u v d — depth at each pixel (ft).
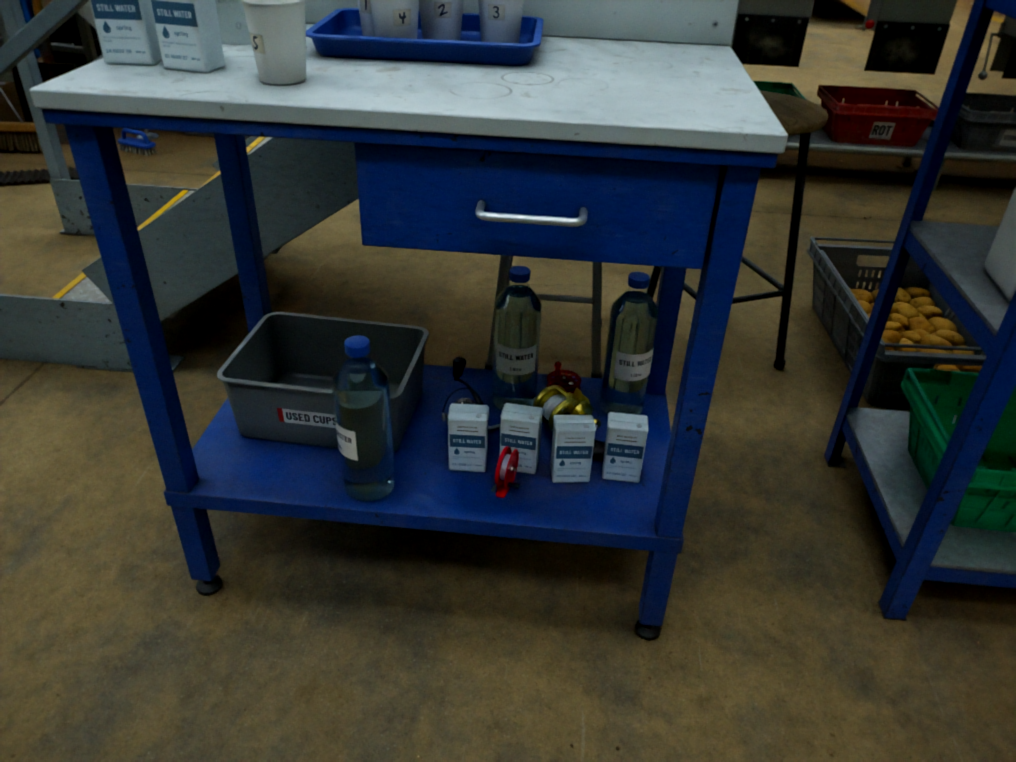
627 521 4.017
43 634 4.274
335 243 8.514
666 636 4.391
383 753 3.777
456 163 2.979
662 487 3.856
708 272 3.122
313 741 3.817
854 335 6.522
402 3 3.388
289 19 2.924
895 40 9.526
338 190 5.324
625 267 8.248
